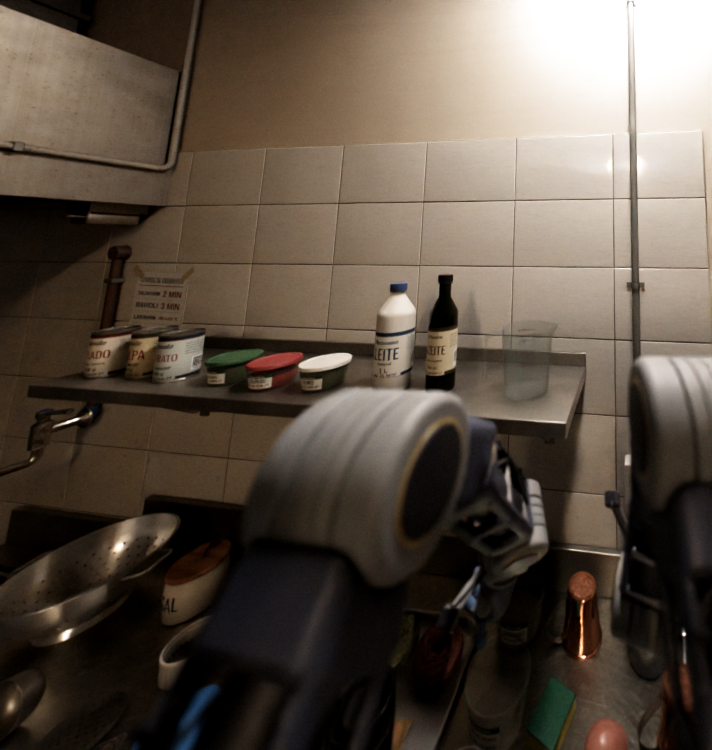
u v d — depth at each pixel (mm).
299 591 159
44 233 1179
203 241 1090
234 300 1048
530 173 974
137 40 1246
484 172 993
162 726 141
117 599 754
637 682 644
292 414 676
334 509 176
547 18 1038
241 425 993
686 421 214
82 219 1002
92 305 1115
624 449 849
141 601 789
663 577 211
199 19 1220
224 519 940
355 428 202
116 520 994
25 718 581
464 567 843
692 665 162
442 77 1060
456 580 837
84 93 960
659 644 337
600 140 959
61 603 681
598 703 615
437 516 211
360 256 1011
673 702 182
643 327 880
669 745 538
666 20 986
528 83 1019
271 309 1027
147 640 712
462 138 1024
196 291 1070
